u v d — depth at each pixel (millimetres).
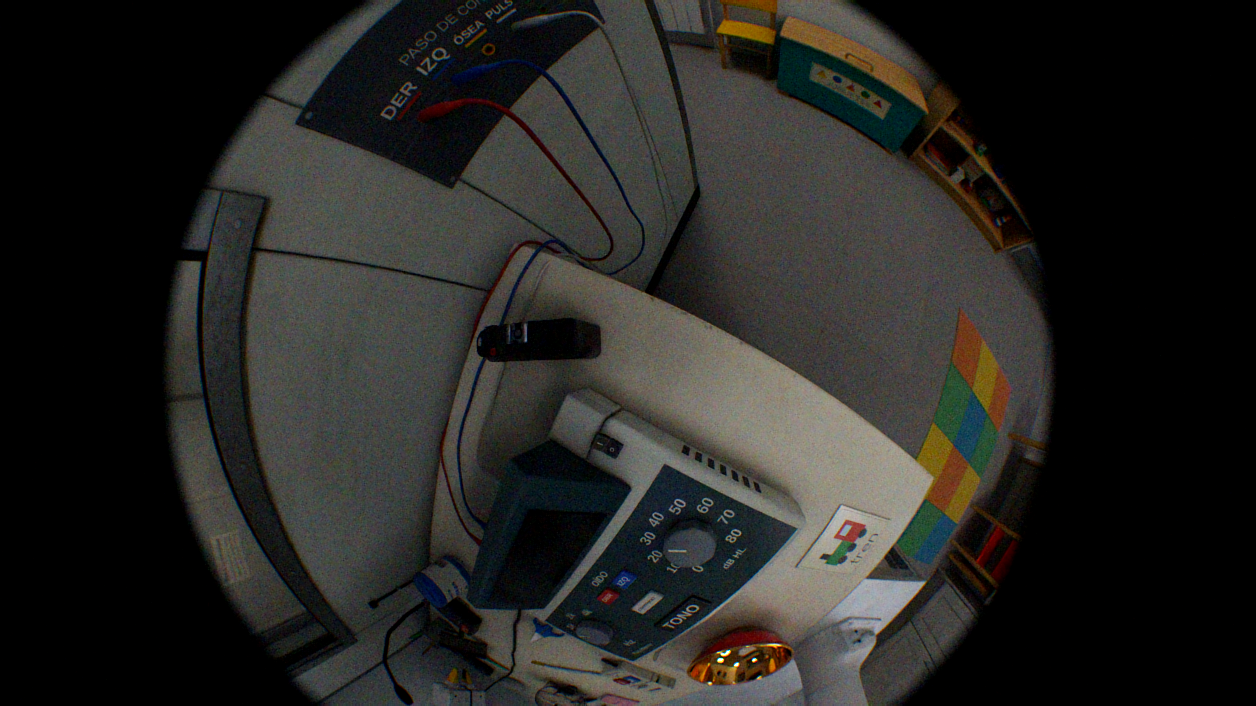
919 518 594
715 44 684
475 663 431
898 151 499
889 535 177
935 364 603
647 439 222
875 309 725
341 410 194
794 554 224
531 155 258
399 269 204
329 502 187
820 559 210
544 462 202
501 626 375
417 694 253
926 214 518
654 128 421
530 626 348
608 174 407
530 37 116
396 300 218
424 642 500
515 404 314
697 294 950
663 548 202
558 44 144
